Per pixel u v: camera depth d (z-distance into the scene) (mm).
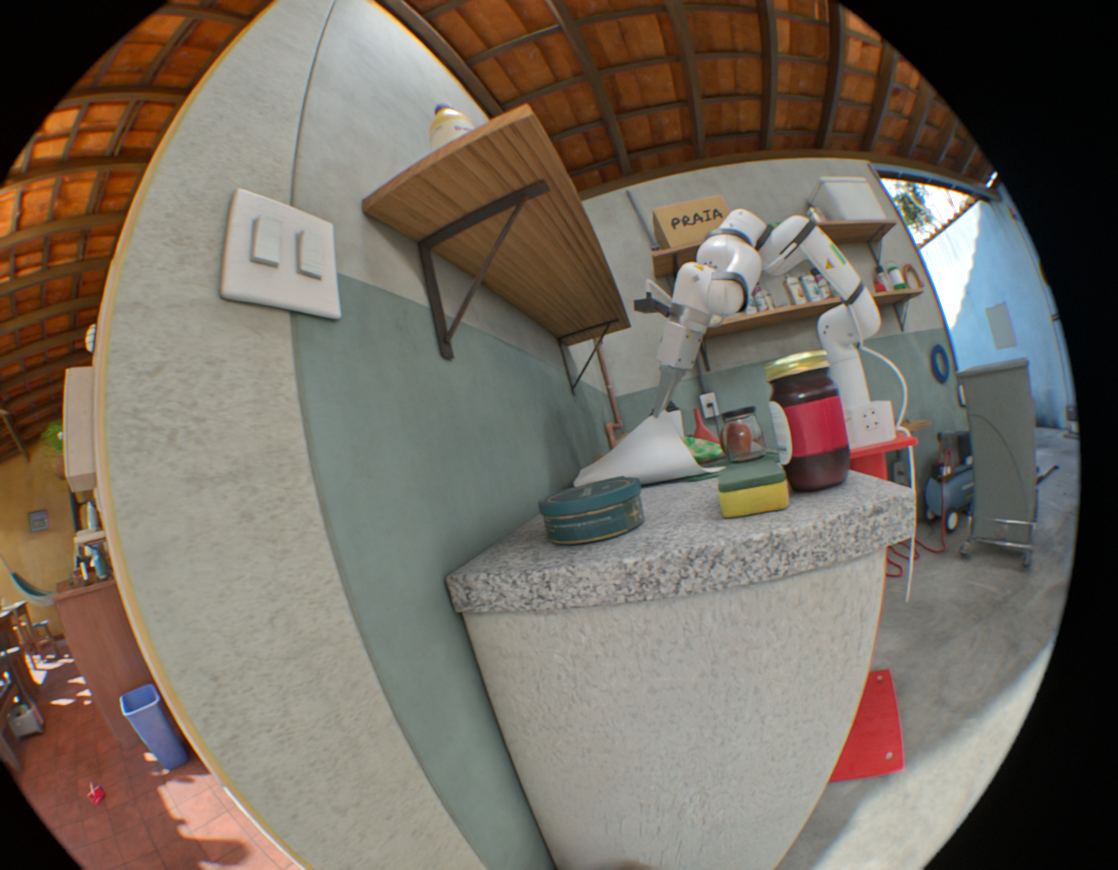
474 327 527
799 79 543
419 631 296
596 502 324
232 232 173
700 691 252
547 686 318
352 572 250
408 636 283
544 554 337
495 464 496
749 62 601
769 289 1448
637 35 661
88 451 737
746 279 444
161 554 128
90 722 671
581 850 333
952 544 727
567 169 1786
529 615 316
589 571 276
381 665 248
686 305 512
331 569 233
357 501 270
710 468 538
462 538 389
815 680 201
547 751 329
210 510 162
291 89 203
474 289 403
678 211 1359
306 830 130
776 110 893
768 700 222
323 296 257
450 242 438
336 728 192
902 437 387
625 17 542
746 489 263
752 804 222
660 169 1575
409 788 222
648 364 1828
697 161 1455
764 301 1340
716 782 245
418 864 184
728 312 472
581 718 306
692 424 1769
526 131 250
